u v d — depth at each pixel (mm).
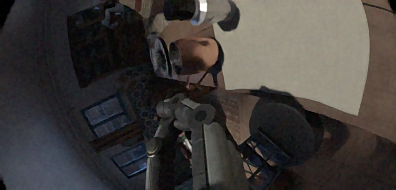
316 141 470
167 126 146
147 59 2028
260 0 136
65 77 1430
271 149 691
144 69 2439
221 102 1649
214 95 1734
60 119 1373
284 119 620
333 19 62
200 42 231
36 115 669
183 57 223
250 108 1239
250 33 187
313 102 137
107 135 2081
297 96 159
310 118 489
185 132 171
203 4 143
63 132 1374
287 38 136
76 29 1150
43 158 578
